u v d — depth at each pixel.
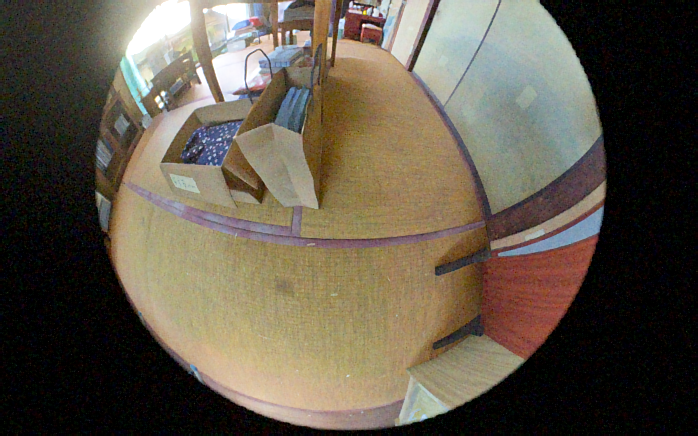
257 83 0.490
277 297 0.280
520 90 0.258
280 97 0.306
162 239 0.206
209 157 0.272
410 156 0.608
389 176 0.538
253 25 1.235
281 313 0.255
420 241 0.426
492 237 0.429
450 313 0.283
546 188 0.190
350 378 0.134
